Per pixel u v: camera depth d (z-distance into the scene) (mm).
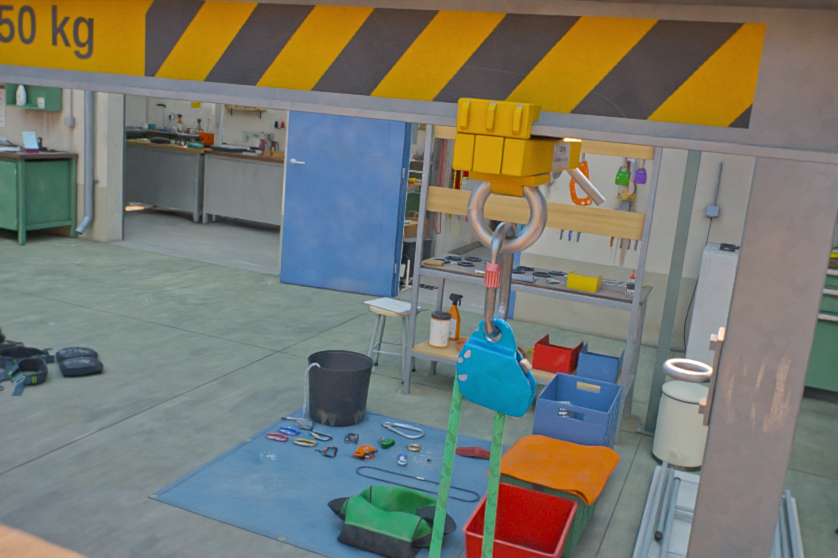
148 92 772
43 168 7459
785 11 600
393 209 6454
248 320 5578
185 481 3204
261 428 3786
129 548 2710
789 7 595
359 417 3931
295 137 6528
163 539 2782
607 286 4173
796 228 940
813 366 4907
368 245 6555
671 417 3731
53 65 888
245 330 5335
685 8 627
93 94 7573
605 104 662
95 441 3490
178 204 9524
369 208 6495
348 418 3881
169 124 12433
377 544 2789
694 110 635
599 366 4052
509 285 746
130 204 10442
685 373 1034
